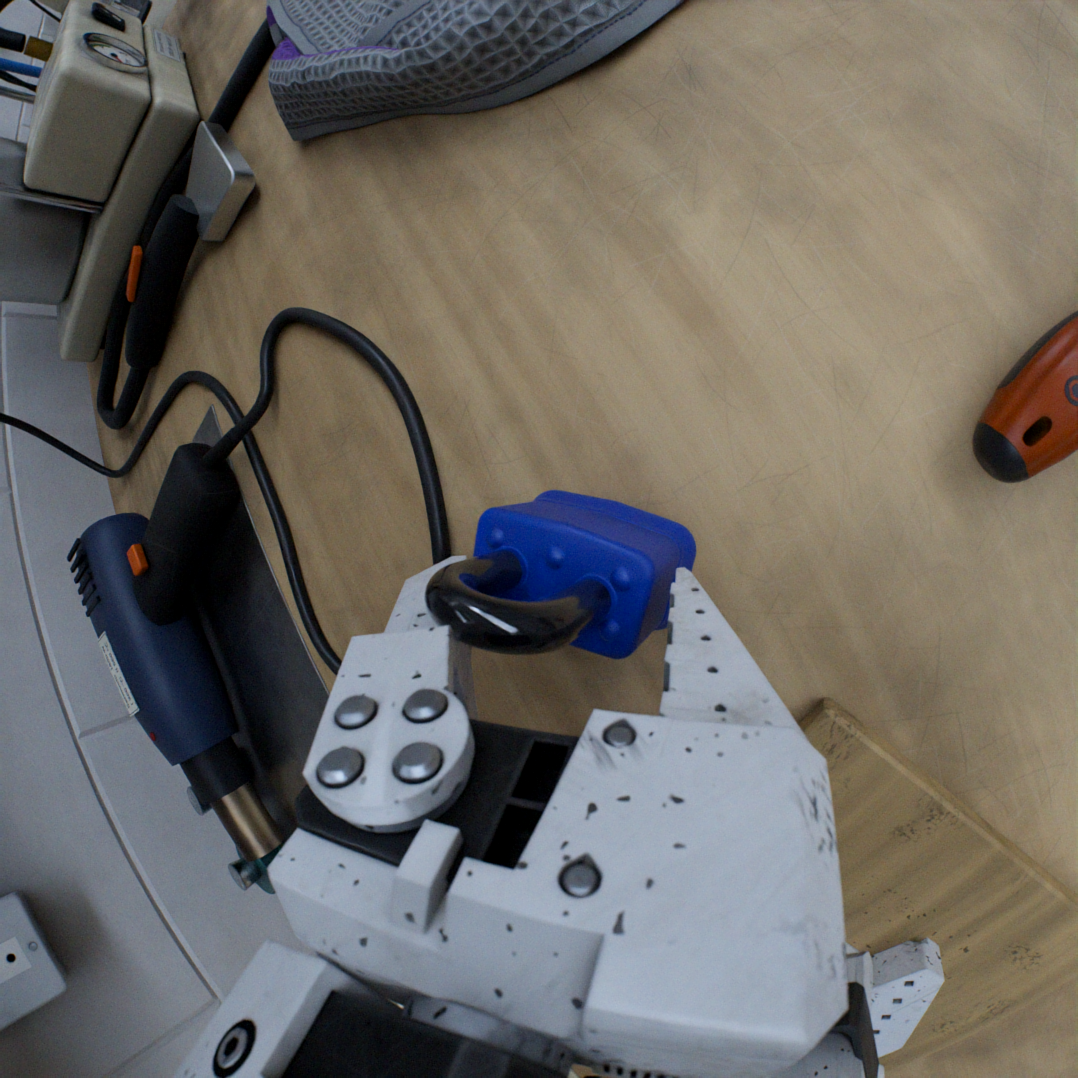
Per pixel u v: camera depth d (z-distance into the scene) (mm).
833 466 130
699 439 148
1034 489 103
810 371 129
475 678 203
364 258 199
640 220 143
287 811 308
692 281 140
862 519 129
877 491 125
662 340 148
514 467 179
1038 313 94
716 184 130
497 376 177
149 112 221
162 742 272
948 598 119
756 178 124
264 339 227
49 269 282
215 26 254
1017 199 89
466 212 172
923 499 119
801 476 135
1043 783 107
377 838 53
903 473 121
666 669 85
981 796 117
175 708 273
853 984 90
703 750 57
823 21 100
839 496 131
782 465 137
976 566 114
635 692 170
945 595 119
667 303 145
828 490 132
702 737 59
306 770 54
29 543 326
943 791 119
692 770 55
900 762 122
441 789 54
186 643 294
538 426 172
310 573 245
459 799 58
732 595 150
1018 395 88
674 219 138
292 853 52
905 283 111
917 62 91
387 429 205
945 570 119
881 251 112
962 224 99
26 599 307
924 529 120
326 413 222
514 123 156
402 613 107
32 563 323
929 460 117
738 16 112
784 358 132
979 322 103
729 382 140
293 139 205
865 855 127
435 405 191
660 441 153
